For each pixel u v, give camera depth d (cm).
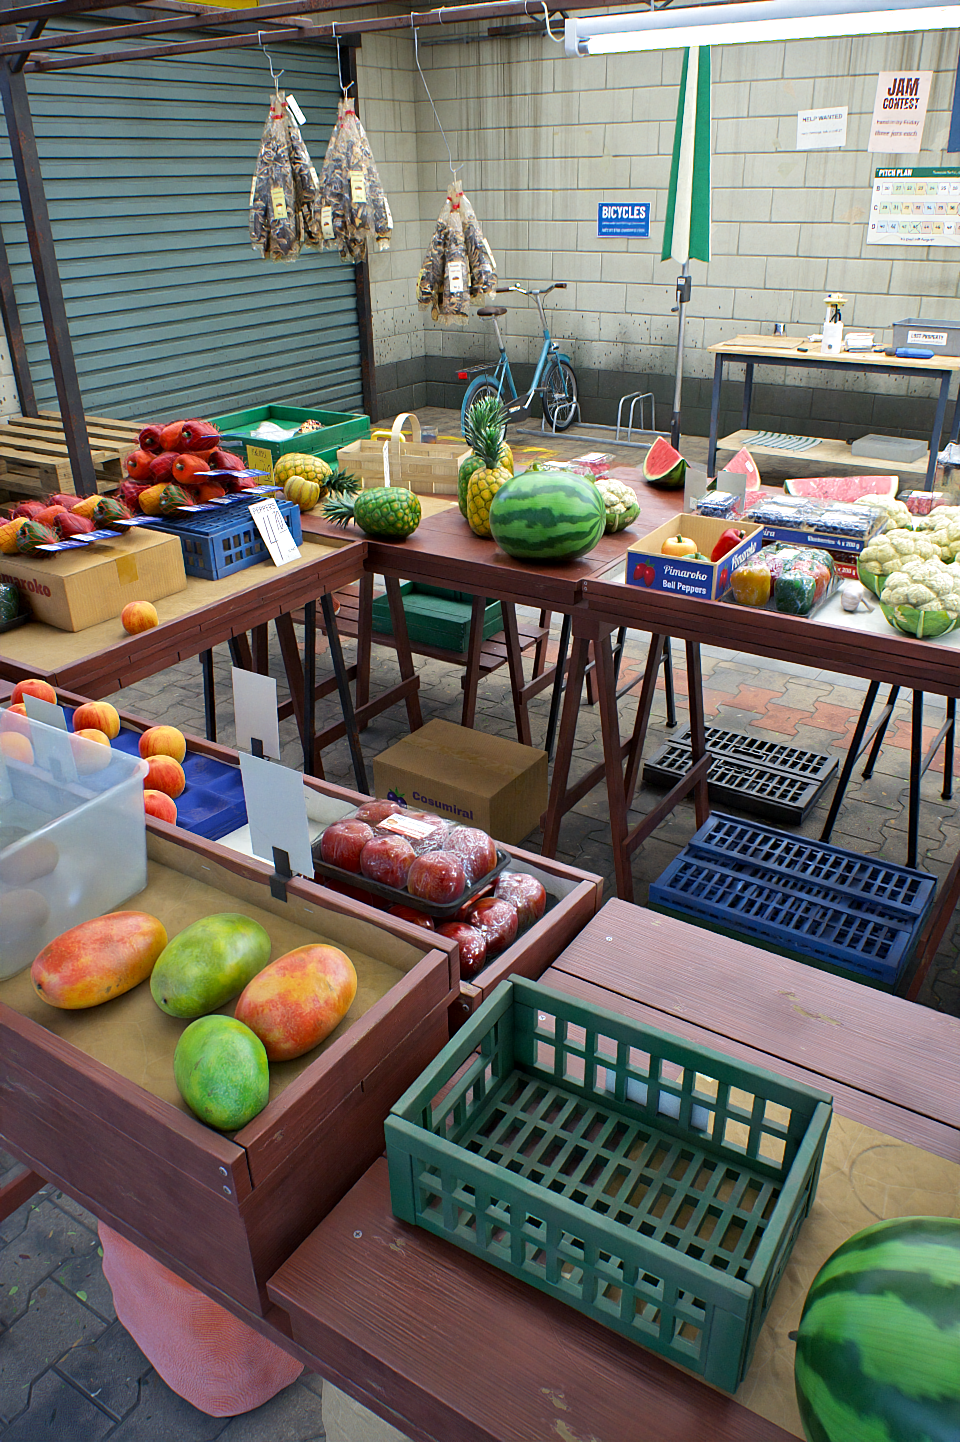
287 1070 93.7
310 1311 81.9
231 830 148.1
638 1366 77.5
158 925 105.1
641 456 704.9
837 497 279.8
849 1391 62.1
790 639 206.0
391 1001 94.3
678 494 310.3
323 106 705.9
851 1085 101.4
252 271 689.3
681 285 601.6
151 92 595.0
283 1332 88.6
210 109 631.2
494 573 239.1
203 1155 80.7
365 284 768.9
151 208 613.8
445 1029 105.4
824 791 321.6
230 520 242.6
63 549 222.5
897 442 592.2
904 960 239.9
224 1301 92.3
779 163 655.1
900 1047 105.5
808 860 279.4
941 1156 93.7
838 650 201.5
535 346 797.2
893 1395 60.3
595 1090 98.2
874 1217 88.3
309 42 675.0
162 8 247.2
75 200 574.8
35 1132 101.7
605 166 714.8
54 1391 164.5
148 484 253.9
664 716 367.8
